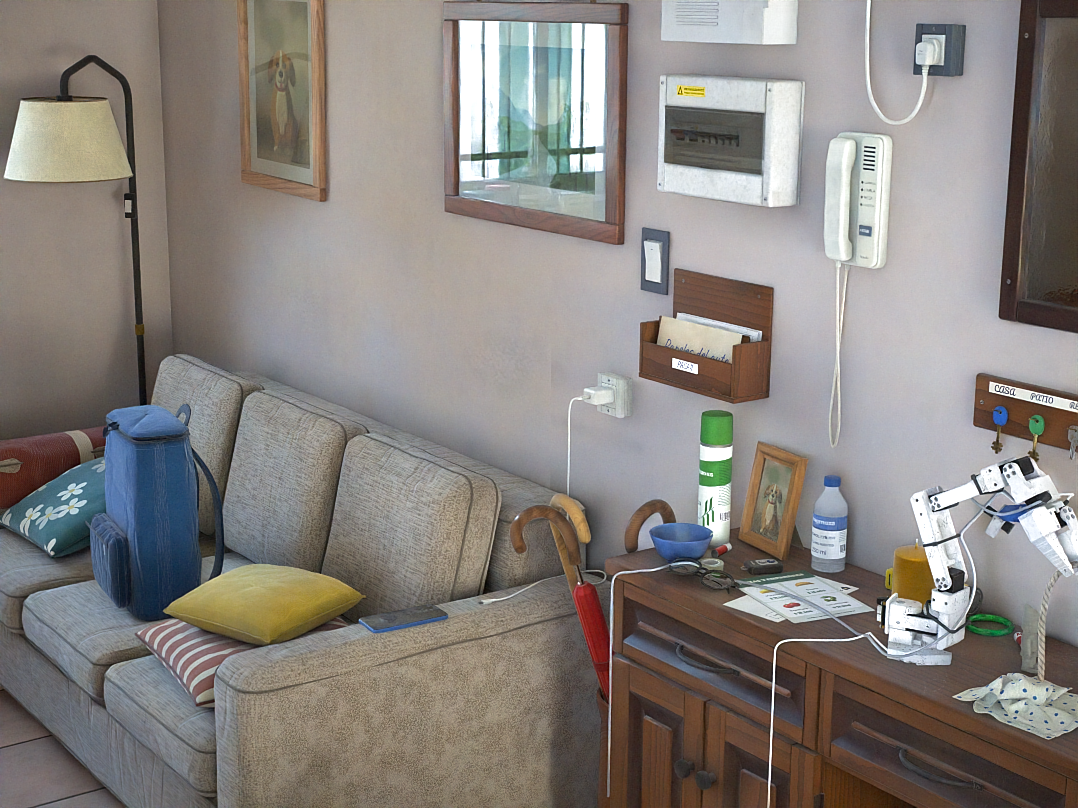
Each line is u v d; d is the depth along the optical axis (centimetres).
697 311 312.4
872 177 270.1
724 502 293.5
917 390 272.2
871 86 271.7
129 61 488.5
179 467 358.6
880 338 277.3
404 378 403.7
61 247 487.2
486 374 374.4
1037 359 252.1
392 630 309.8
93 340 498.5
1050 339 249.7
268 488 387.9
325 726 299.0
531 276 355.5
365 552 352.7
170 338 512.9
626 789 294.9
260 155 447.8
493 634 318.0
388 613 316.2
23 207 478.4
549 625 325.9
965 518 267.6
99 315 498.1
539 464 362.2
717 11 286.6
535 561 339.7
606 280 334.8
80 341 496.1
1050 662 245.1
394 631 309.8
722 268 306.4
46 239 484.2
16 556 405.2
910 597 258.5
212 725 312.4
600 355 339.6
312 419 380.2
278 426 386.8
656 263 320.2
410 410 403.4
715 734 272.8
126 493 360.2
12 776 383.6
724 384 296.9
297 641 304.6
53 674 376.8
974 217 258.2
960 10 255.2
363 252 411.7
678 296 316.2
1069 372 247.8
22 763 390.1
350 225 415.1
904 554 258.5
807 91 283.3
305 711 295.9
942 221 263.4
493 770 323.9
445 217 379.6
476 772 321.5
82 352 497.2
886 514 281.4
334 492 371.9
